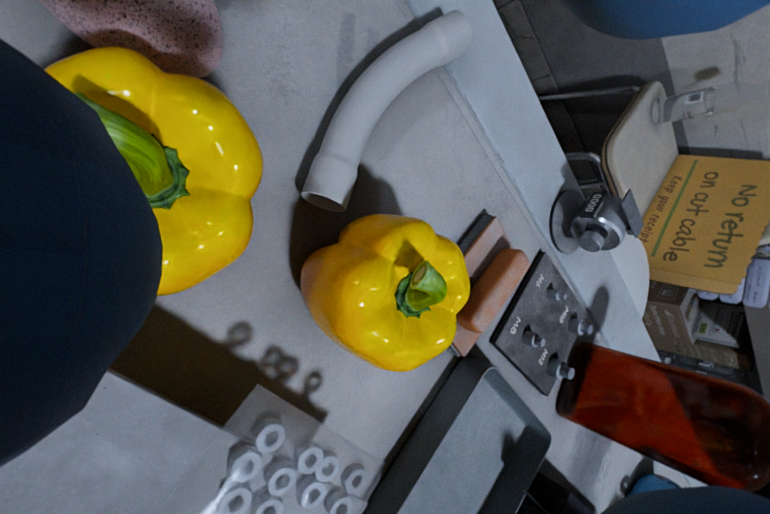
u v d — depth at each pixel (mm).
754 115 1195
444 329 203
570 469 475
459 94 302
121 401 144
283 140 228
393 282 186
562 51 1388
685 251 1109
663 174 1300
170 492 157
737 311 1647
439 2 276
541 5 1306
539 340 362
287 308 241
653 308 1731
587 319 459
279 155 228
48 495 134
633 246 948
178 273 130
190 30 156
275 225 231
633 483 598
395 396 299
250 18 211
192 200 134
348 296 175
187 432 158
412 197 288
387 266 182
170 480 156
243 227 141
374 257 182
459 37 256
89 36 148
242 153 136
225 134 133
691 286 1038
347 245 199
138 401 147
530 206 364
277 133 226
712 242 1094
